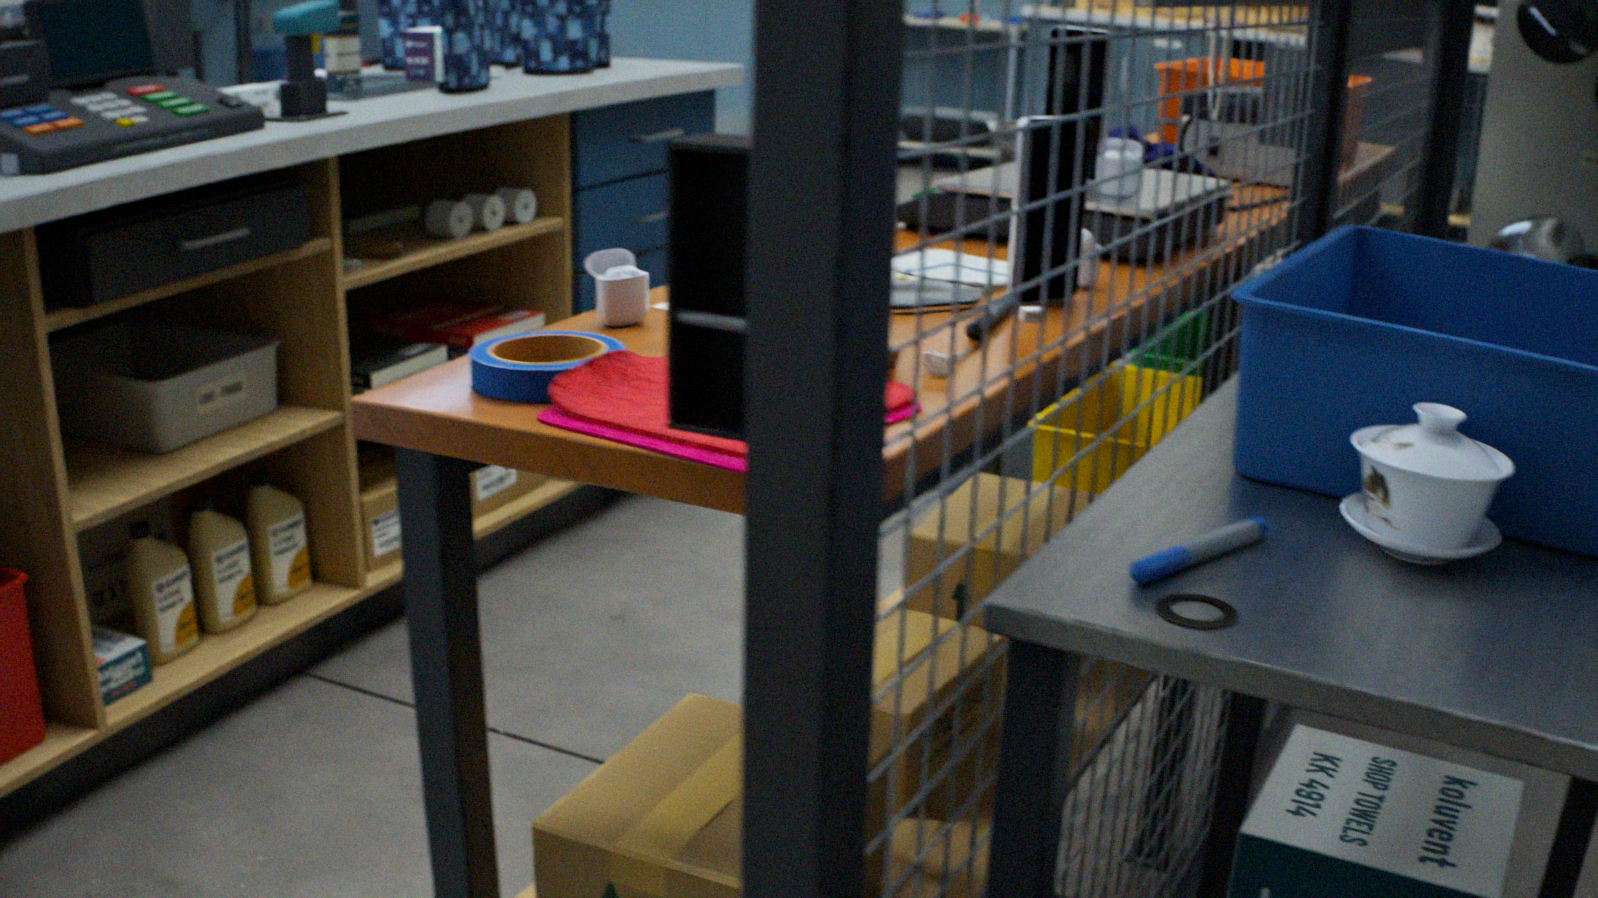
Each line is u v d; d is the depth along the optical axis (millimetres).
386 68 3192
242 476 2772
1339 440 1058
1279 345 1049
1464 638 880
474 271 3143
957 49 803
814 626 787
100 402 2415
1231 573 949
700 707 1434
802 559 774
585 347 1142
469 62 2712
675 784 1314
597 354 1098
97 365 2671
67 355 2605
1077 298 1415
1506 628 896
